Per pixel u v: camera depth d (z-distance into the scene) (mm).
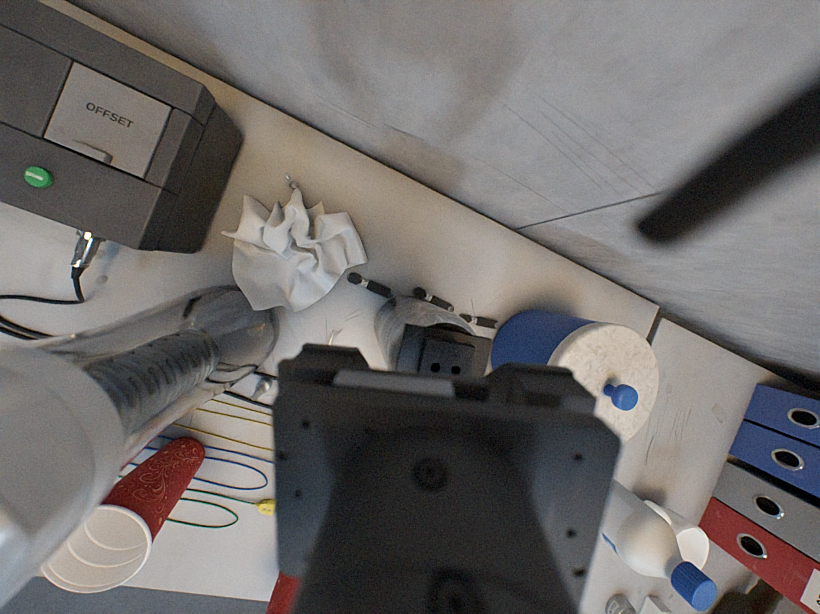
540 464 70
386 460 62
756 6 96
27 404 83
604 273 411
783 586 409
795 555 411
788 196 163
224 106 294
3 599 75
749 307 329
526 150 215
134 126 206
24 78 191
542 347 296
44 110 195
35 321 276
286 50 212
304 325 331
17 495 71
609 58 129
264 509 332
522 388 92
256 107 301
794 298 269
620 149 178
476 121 205
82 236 242
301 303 316
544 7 120
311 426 74
